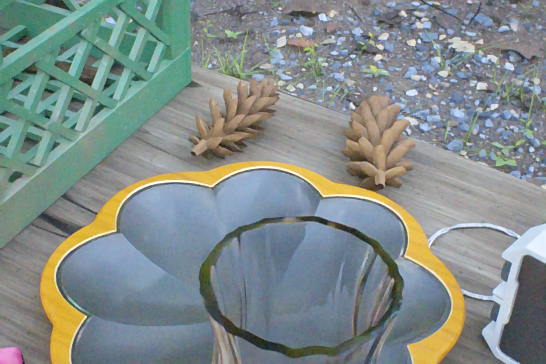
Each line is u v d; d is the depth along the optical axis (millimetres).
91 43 636
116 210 592
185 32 750
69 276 548
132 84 760
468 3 2412
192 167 692
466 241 640
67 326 512
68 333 508
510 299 528
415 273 564
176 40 739
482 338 569
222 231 605
